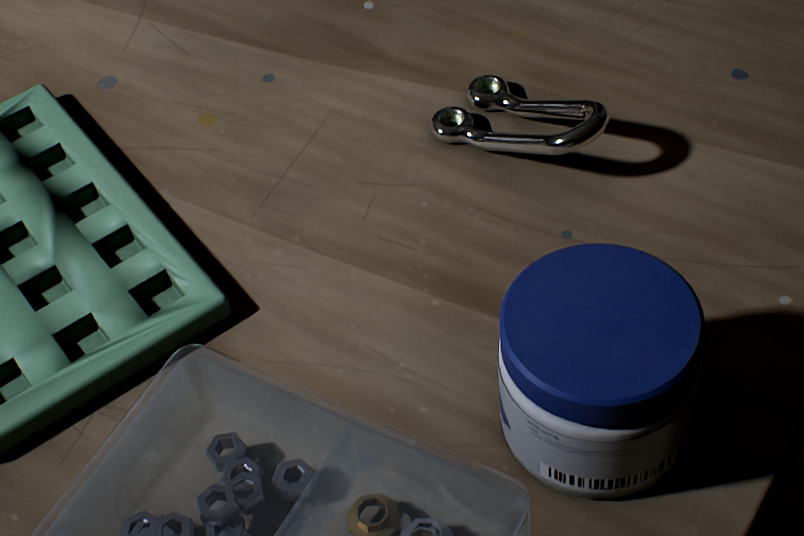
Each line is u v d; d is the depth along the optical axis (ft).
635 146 1.771
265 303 1.643
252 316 1.631
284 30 2.005
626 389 1.272
